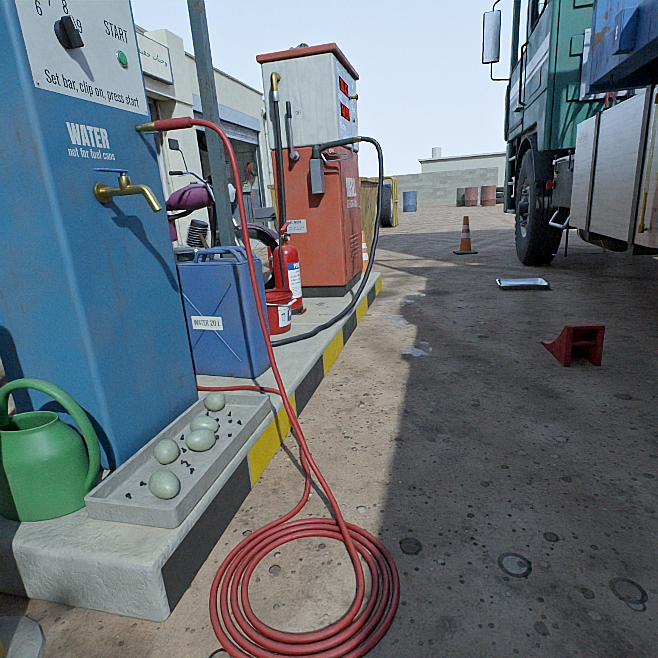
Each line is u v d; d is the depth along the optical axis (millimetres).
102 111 1042
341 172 2700
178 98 7426
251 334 1594
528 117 4035
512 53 4991
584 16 3128
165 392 1283
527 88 4090
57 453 927
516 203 4752
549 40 3240
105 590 854
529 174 4038
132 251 1144
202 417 1208
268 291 2288
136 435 1162
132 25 1140
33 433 918
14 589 926
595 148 2318
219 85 9666
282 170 2627
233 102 10312
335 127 2573
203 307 1612
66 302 983
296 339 2026
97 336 1030
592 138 2382
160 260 1258
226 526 1079
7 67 850
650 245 1716
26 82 856
